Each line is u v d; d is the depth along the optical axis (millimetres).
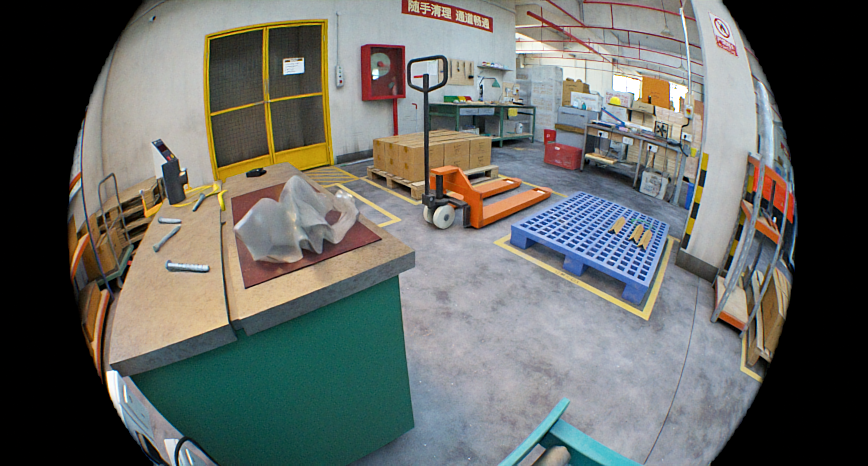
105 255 1007
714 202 1231
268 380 359
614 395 833
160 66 1796
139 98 1728
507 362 1073
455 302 1431
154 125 2072
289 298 334
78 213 758
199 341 252
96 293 760
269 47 4238
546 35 8669
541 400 886
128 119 1694
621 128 3157
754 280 995
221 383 301
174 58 1913
